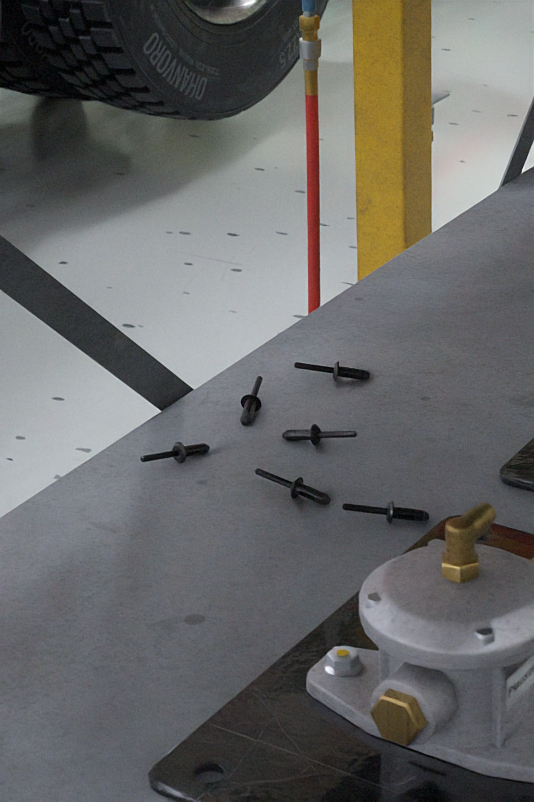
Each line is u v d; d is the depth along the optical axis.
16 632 0.994
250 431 1.185
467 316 1.326
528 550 1.038
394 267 1.409
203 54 4.420
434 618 0.844
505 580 0.865
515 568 0.876
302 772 0.873
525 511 1.085
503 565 0.878
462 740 0.870
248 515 1.093
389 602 0.858
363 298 1.360
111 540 1.074
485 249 1.433
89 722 0.922
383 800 0.853
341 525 1.079
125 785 0.877
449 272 1.397
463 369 1.252
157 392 1.217
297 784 0.865
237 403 1.220
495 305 1.341
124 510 1.103
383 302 1.353
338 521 1.083
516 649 0.839
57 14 4.217
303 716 0.911
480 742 0.871
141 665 0.963
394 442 1.165
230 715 0.914
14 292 1.079
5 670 0.964
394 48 2.313
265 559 1.049
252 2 4.591
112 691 0.944
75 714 0.928
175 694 0.940
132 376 1.191
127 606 1.012
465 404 1.207
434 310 1.337
